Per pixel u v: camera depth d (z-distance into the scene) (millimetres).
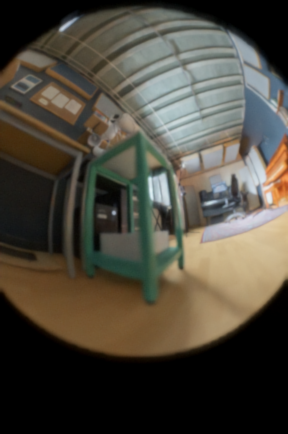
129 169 747
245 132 2638
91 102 1586
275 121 753
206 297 157
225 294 125
